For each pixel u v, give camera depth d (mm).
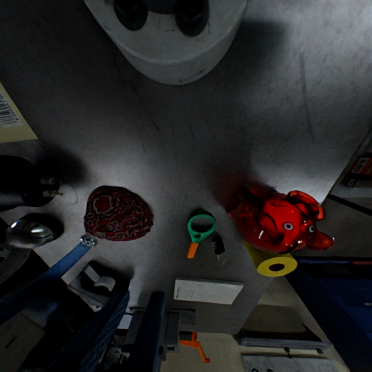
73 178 205
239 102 147
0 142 179
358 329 1061
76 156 187
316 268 1670
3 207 160
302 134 161
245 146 171
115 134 169
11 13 119
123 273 351
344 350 1156
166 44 94
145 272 344
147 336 59
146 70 118
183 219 242
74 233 273
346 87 137
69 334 2445
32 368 1783
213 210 228
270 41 122
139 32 91
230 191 207
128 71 137
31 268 1514
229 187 204
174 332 424
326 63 128
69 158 189
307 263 1692
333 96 141
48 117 162
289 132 161
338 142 165
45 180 170
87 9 116
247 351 1226
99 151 182
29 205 159
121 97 149
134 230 229
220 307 445
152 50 96
